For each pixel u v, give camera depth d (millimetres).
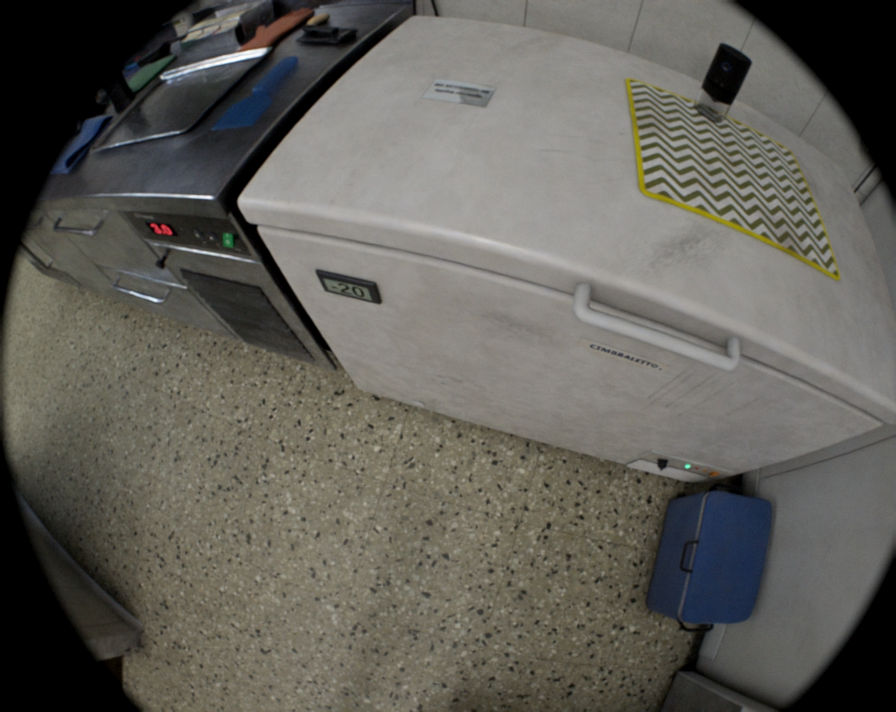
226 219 513
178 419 1233
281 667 980
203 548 1095
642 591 1088
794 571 756
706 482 1199
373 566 1112
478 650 1033
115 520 1091
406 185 460
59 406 1220
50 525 1035
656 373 593
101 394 1250
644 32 620
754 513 907
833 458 755
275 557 1104
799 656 564
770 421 603
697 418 697
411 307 635
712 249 445
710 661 919
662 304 427
